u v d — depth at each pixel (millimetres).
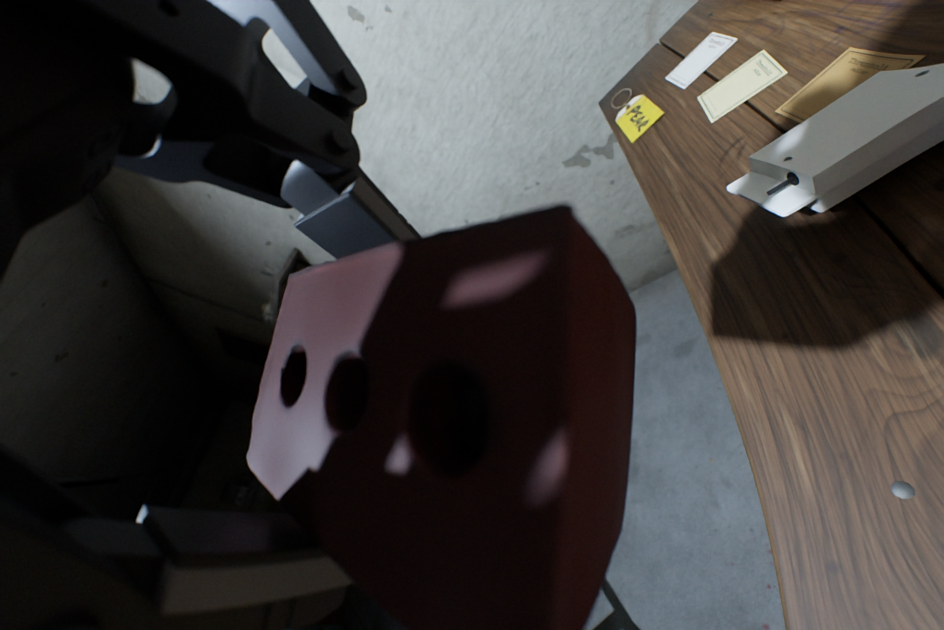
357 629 2006
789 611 103
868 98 120
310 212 65
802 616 98
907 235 115
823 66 174
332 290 55
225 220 1102
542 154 773
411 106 701
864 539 93
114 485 1936
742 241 199
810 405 134
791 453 134
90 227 1060
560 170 806
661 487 831
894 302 114
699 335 917
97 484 1680
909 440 93
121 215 1120
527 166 808
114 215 1122
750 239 194
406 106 702
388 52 603
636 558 796
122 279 1403
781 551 118
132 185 973
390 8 533
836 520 105
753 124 218
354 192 58
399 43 587
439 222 1019
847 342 129
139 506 2541
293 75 653
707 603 602
